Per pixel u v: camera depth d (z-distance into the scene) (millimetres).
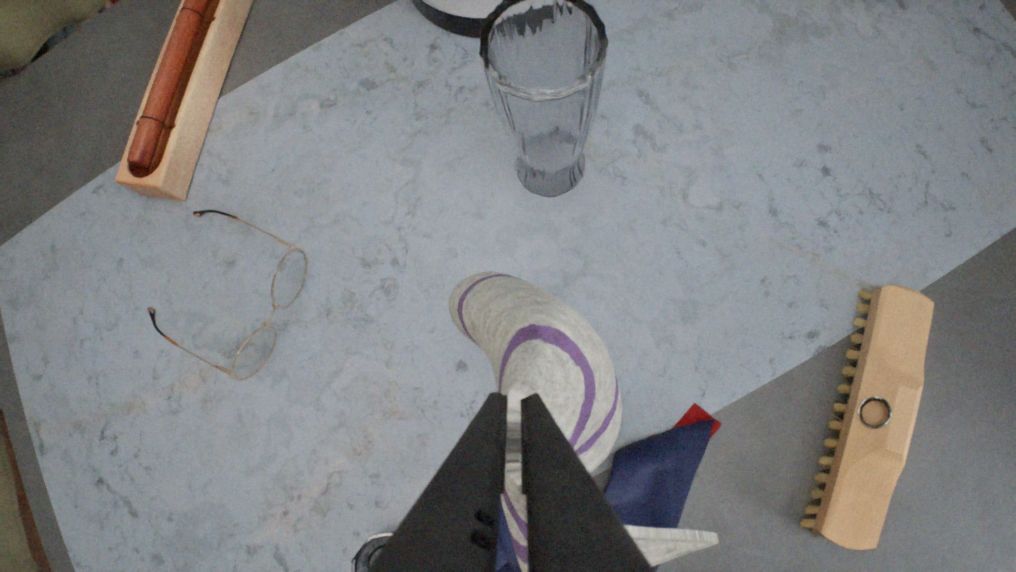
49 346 556
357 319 525
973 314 467
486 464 110
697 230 508
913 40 519
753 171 512
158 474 518
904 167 498
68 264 571
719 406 479
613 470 455
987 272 472
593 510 92
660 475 467
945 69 510
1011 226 476
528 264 518
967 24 516
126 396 536
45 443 537
